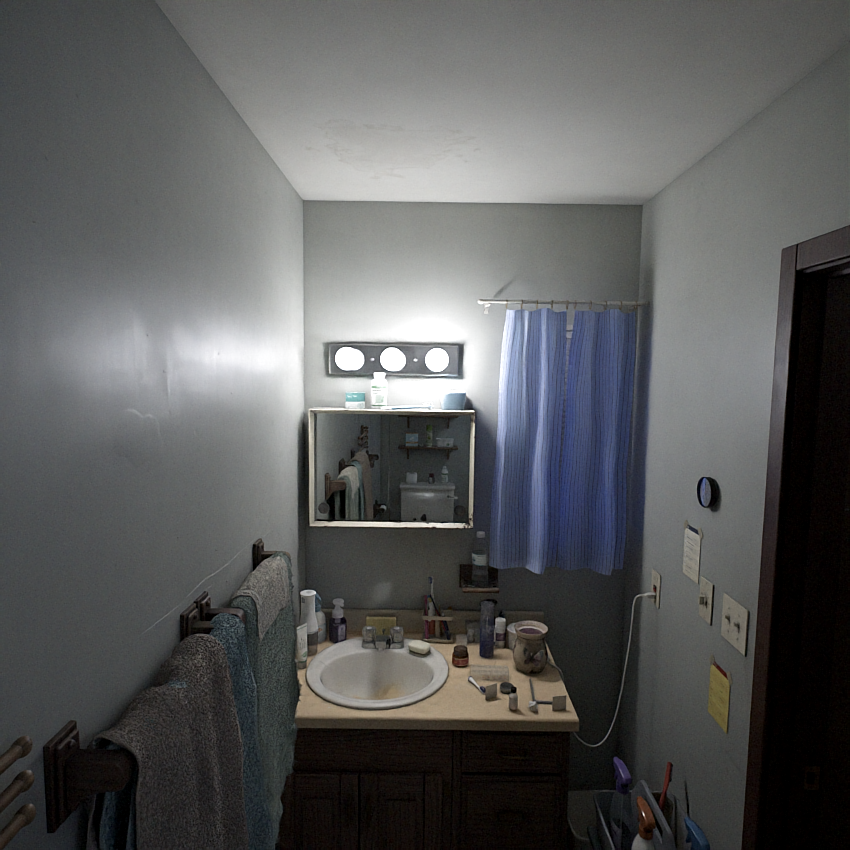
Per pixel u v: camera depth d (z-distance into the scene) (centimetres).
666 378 190.2
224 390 135.2
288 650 156.5
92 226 81.9
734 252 148.4
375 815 175.4
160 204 102.2
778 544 126.3
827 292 119.8
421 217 214.3
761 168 136.7
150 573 100.4
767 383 133.1
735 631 144.4
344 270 216.1
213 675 103.9
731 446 148.6
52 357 73.6
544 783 174.5
